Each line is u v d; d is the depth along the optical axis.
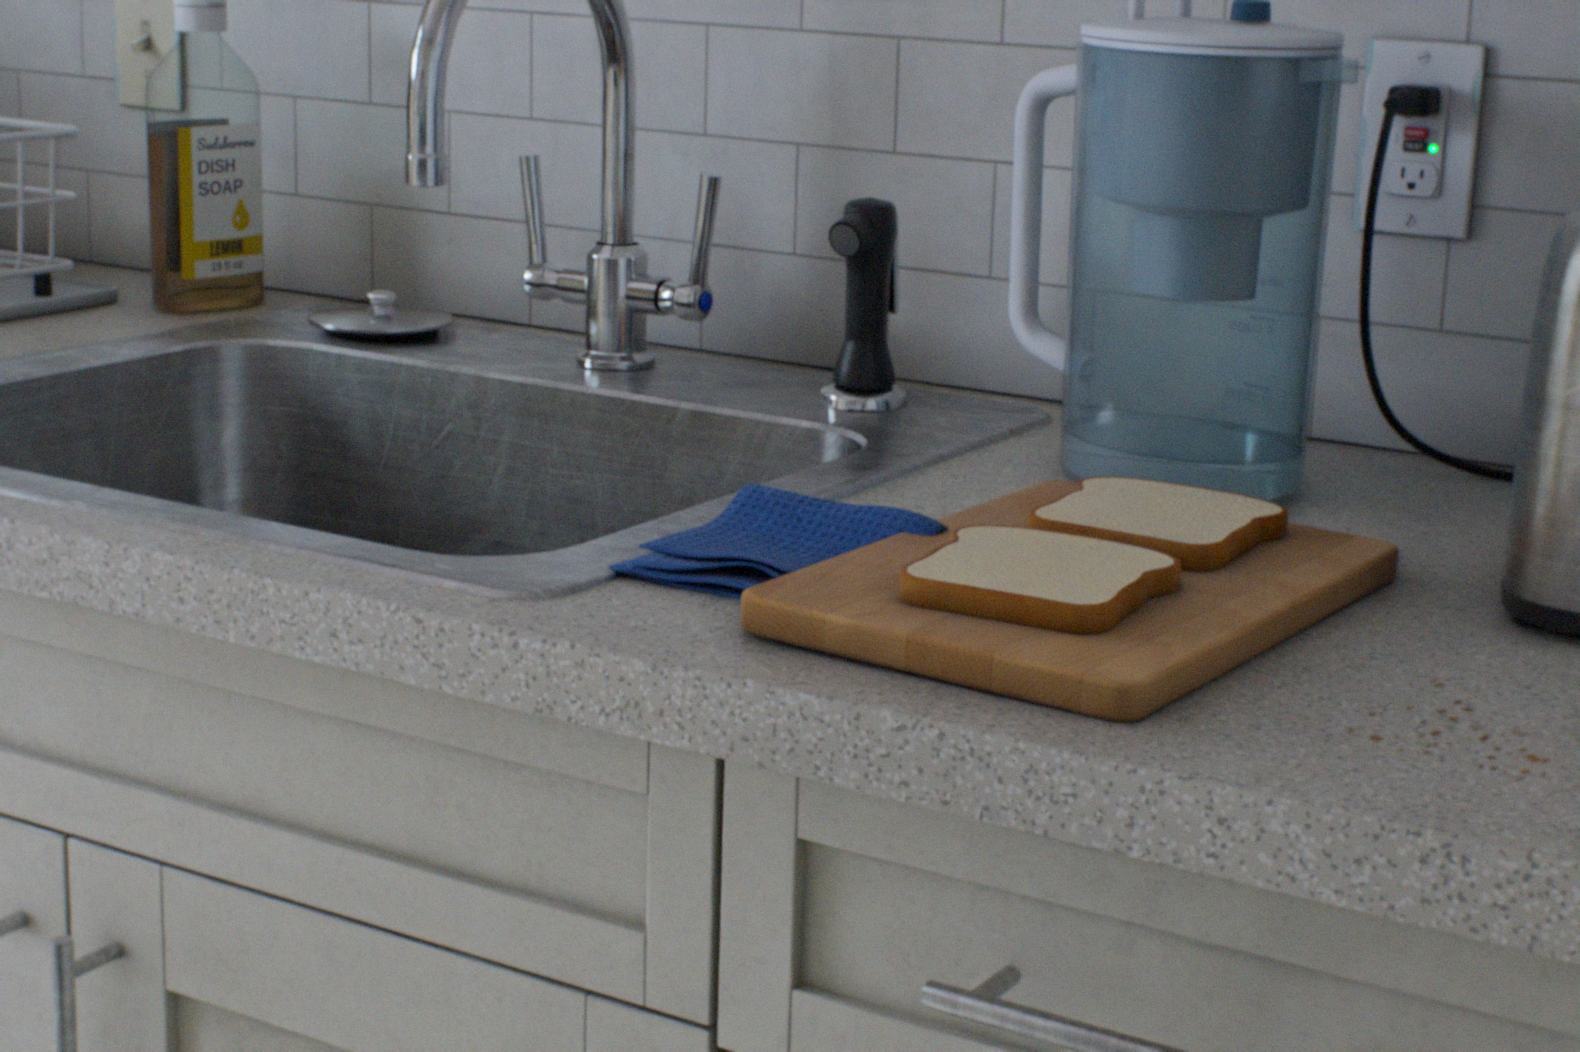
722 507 1.383
